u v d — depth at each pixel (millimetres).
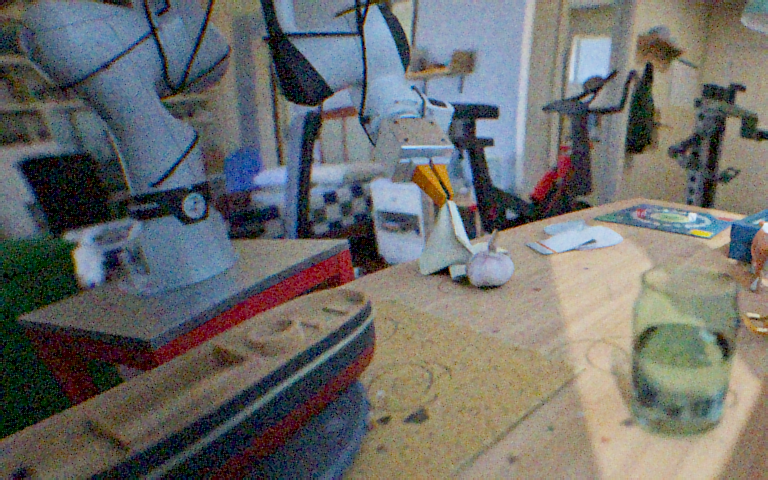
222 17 1936
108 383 637
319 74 321
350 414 199
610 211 910
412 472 205
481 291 441
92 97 165
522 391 292
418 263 495
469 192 2331
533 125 2177
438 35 1956
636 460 258
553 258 571
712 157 2964
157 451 90
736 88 2627
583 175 2036
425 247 451
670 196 4460
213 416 116
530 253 580
